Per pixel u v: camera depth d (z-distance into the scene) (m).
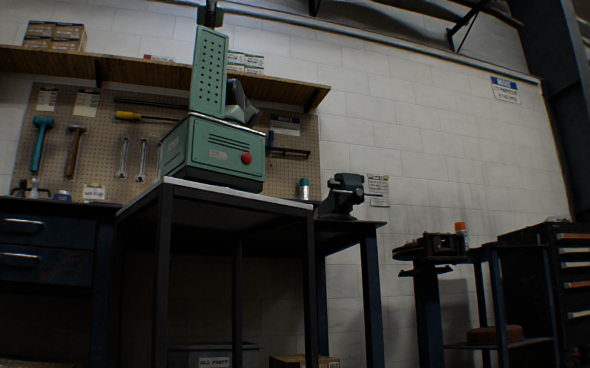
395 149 2.959
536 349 2.422
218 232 1.415
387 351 2.454
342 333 2.397
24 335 1.808
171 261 2.199
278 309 2.316
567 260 2.466
